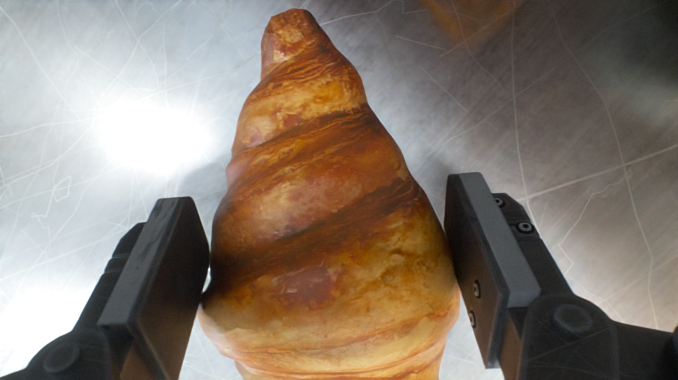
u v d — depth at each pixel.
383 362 0.095
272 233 0.095
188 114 0.126
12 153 0.130
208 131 0.127
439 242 0.098
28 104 0.128
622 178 0.124
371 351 0.091
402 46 0.121
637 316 0.130
